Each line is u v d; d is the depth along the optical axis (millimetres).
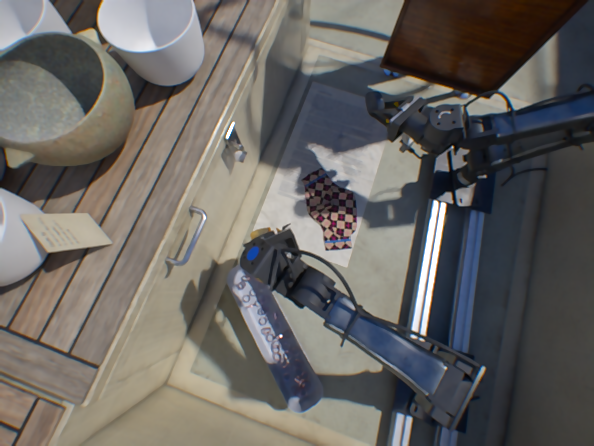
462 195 894
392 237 918
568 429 637
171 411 689
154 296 528
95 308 462
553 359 726
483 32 766
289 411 796
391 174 970
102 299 465
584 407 621
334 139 1000
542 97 1048
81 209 502
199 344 838
